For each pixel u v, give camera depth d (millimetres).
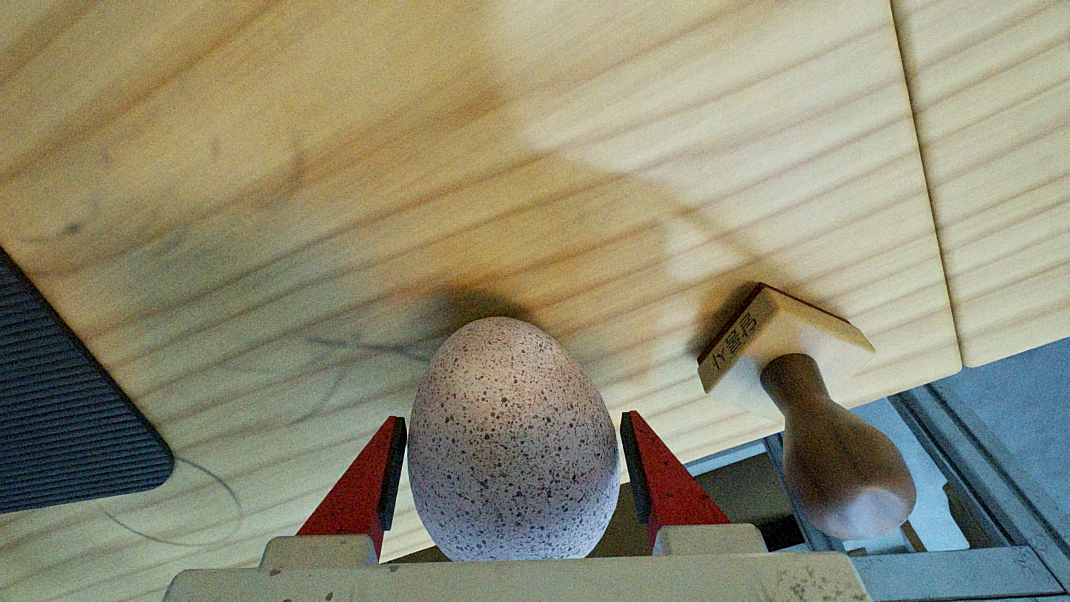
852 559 428
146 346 180
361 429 198
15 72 135
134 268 164
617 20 125
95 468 209
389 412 193
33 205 154
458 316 170
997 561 410
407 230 155
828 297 163
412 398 189
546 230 154
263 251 160
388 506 131
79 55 133
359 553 116
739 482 1288
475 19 126
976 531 1006
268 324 174
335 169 146
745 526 121
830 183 144
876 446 120
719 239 154
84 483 214
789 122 136
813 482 122
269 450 205
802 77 131
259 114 139
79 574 254
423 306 169
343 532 122
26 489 217
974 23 123
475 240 156
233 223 155
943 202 146
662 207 149
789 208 148
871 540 1060
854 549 1076
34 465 209
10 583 260
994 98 132
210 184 149
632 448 143
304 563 114
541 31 127
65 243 161
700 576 93
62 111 140
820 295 162
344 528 123
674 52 128
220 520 229
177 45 131
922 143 139
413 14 126
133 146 144
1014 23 123
